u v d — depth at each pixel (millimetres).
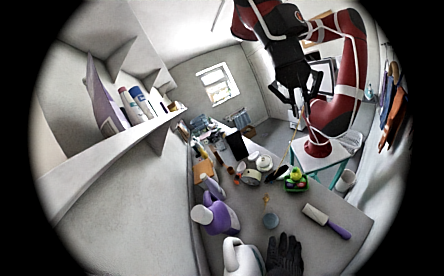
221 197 465
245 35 196
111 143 54
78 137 105
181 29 781
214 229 196
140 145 389
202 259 209
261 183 469
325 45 592
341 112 181
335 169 771
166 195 365
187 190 579
